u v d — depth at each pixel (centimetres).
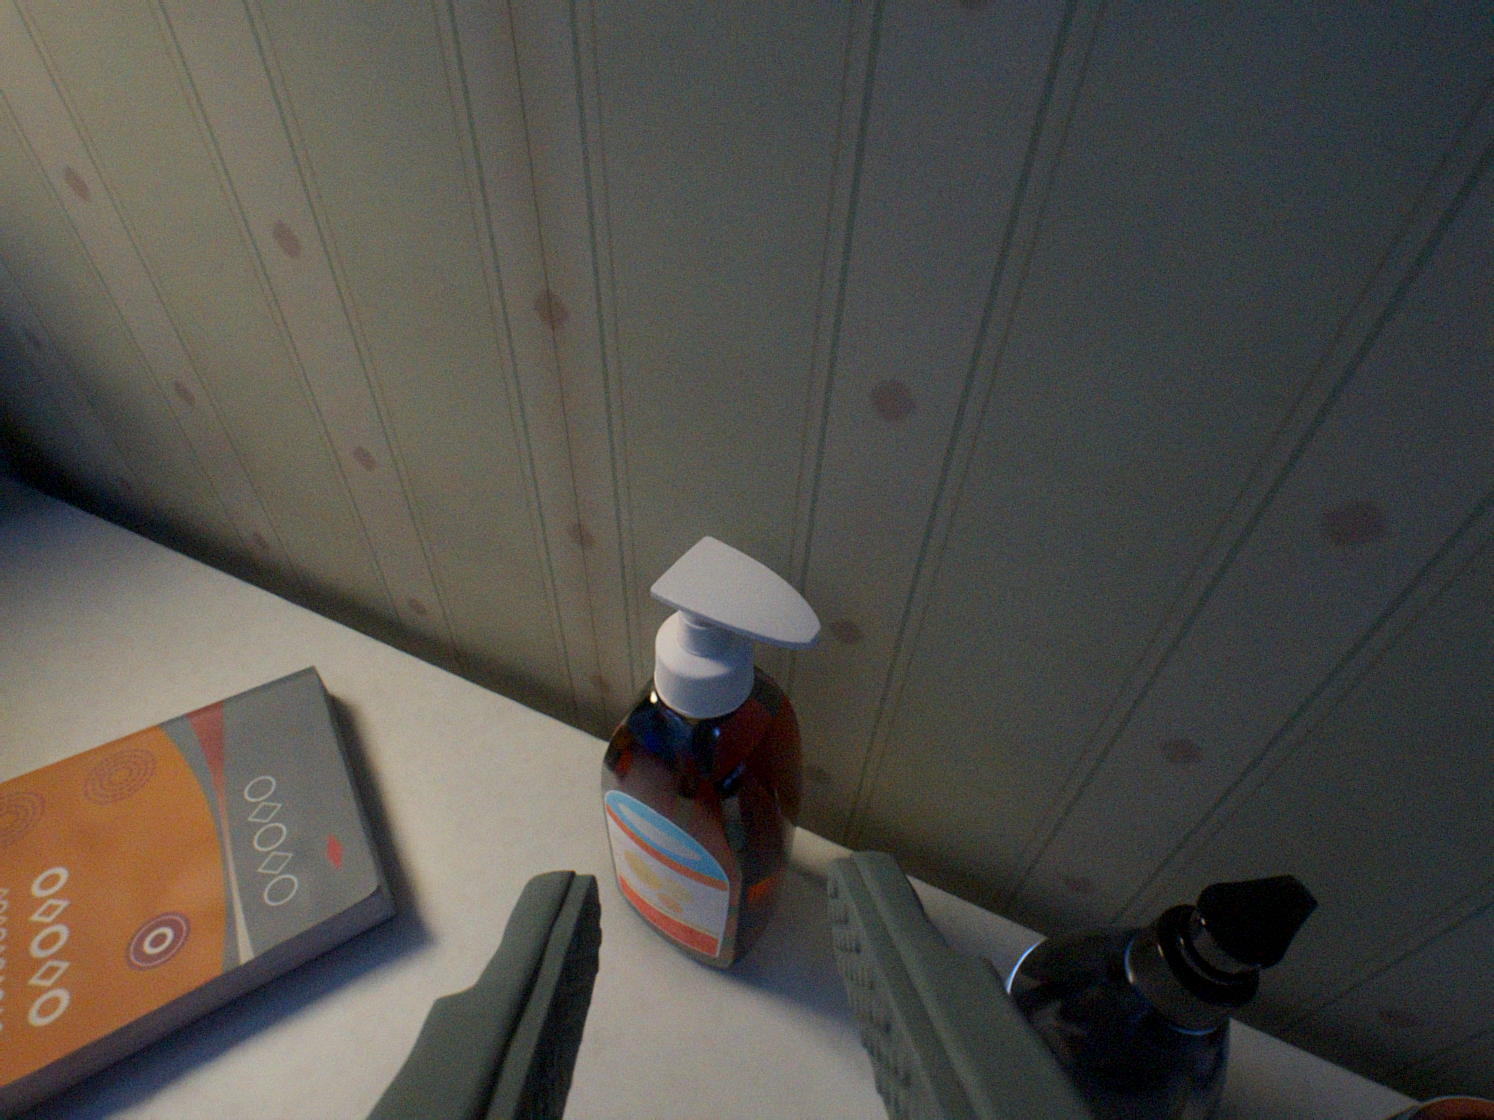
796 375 25.1
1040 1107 6.9
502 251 27.0
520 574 39.2
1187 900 32.8
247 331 36.3
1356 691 23.5
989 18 17.3
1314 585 22.1
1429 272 16.7
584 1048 31.7
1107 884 34.4
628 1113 30.1
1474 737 22.8
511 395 31.3
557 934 10.4
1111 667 26.9
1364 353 18.1
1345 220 16.8
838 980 34.1
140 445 48.5
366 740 41.9
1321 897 29.4
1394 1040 32.7
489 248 27.2
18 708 42.3
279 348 36.1
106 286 39.0
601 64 21.6
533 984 9.3
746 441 27.6
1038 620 27.0
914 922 10.4
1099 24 16.5
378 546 43.6
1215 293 18.7
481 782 40.4
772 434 27.0
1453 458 18.7
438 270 28.9
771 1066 31.5
